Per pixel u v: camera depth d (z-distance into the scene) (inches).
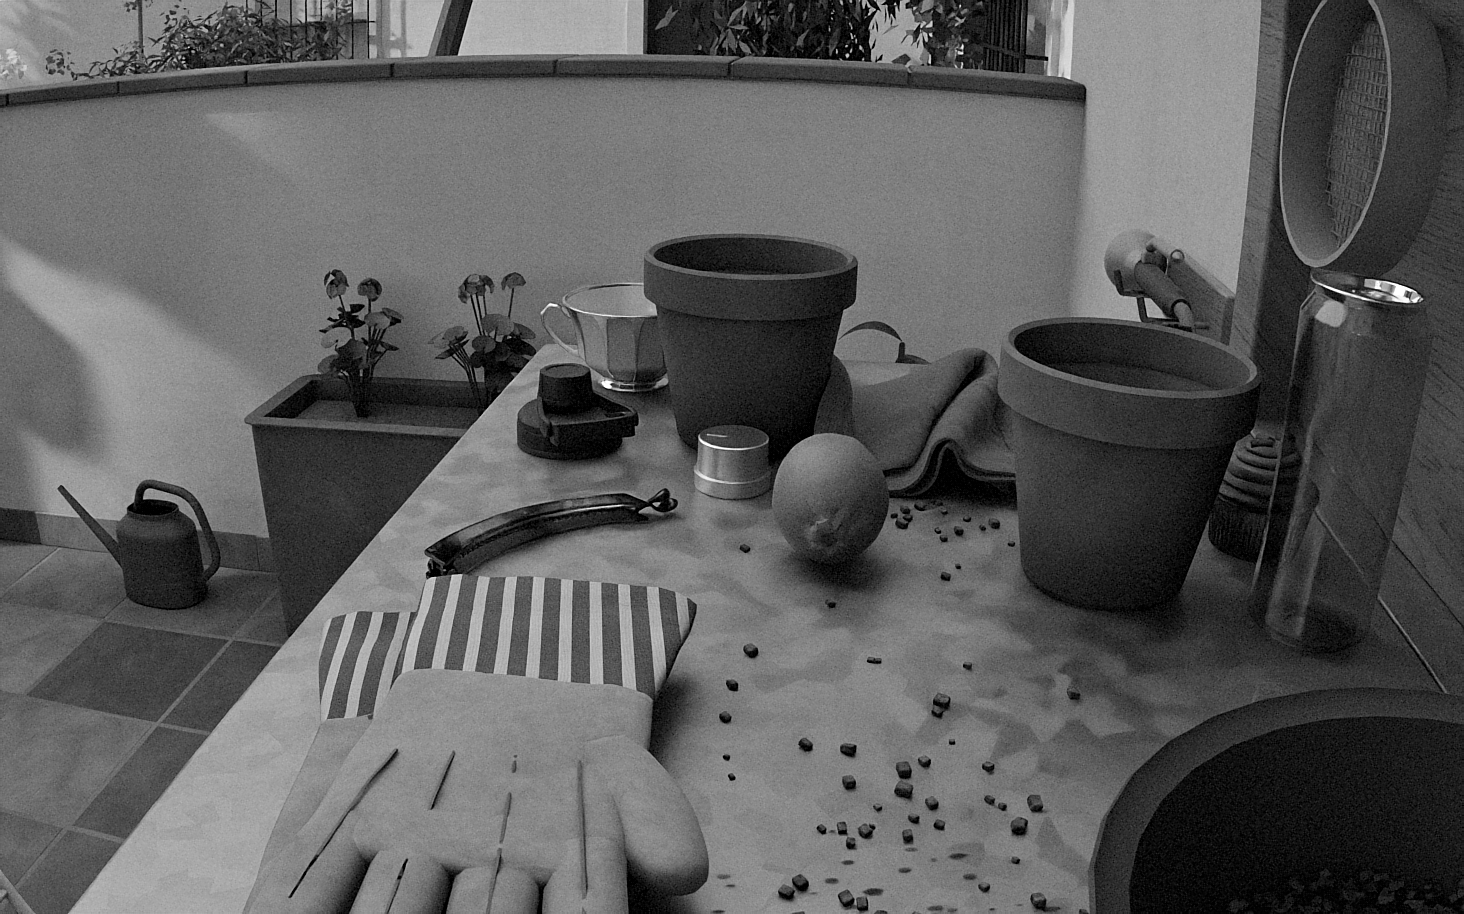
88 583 93.19
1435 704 11.79
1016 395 21.74
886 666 20.58
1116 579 21.92
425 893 13.02
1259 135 31.90
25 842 61.91
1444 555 22.51
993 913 14.68
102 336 91.48
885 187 80.18
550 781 15.18
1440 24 22.39
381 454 79.81
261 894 12.75
